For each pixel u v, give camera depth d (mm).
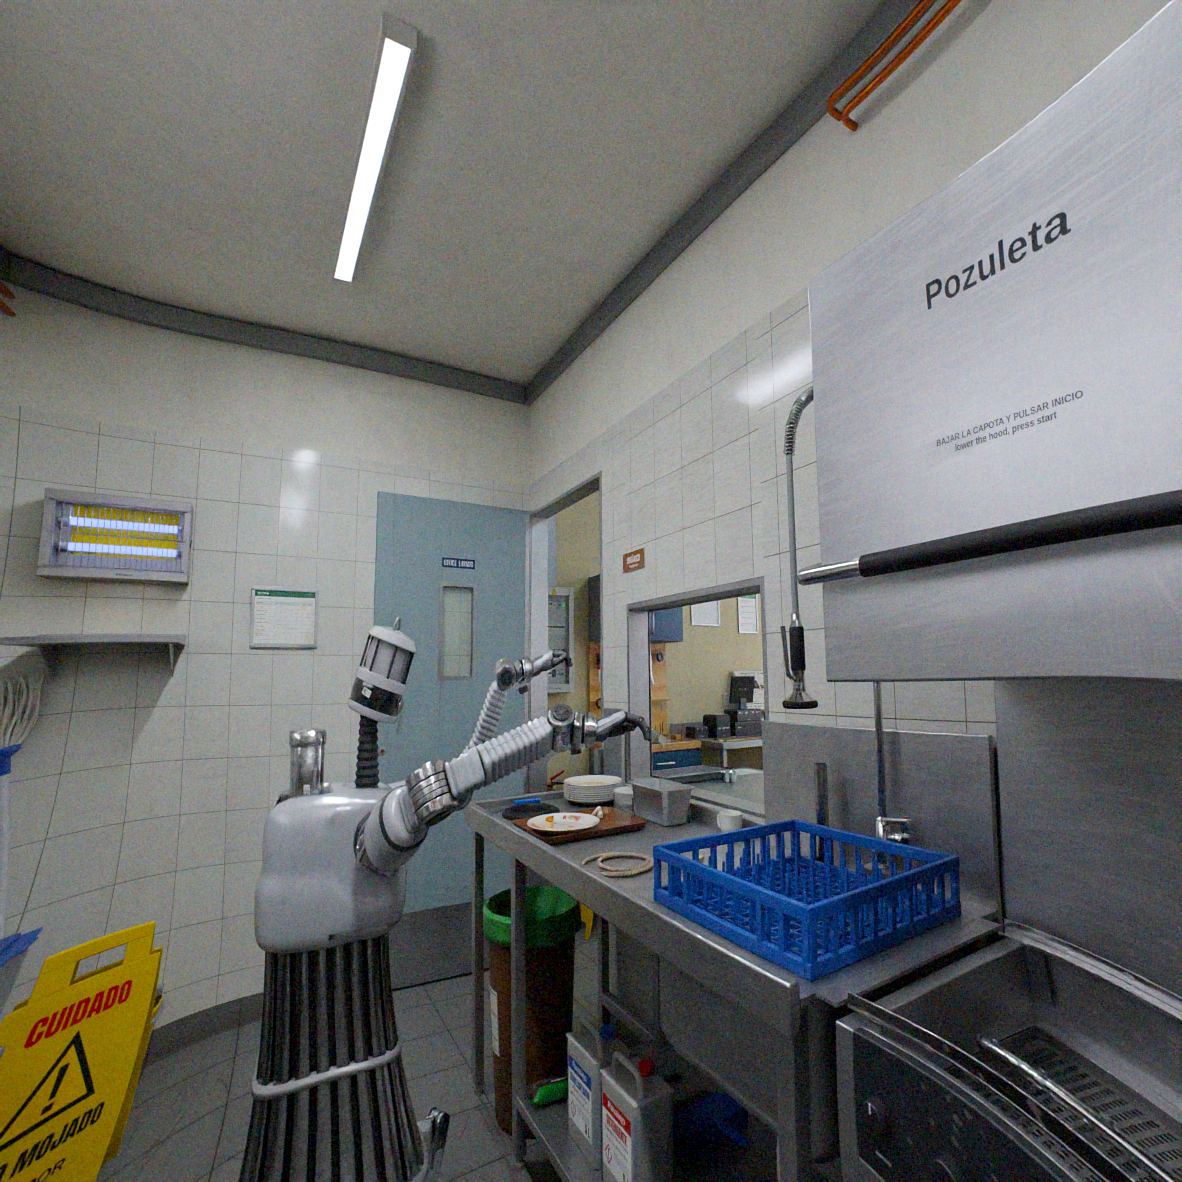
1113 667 670
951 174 1531
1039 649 734
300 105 1958
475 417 3821
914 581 892
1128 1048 1113
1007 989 1170
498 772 1375
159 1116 2468
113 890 2728
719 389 2325
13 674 2653
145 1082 2666
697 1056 1304
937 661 855
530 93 1958
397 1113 1551
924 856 1381
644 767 2794
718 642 5561
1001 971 1167
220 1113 2393
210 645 2988
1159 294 664
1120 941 1114
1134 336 673
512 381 3924
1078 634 698
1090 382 699
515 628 3786
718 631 5572
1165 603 641
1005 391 782
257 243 2586
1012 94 1421
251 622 3084
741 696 5202
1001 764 1280
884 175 1710
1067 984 1163
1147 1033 1095
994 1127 768
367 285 2926
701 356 2434
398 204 2419
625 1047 1816
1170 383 650
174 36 1810
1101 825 1127
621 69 1880
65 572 2657
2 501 2691
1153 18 709
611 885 1504
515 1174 2010
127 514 2835
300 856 1470
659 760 4527
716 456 2323
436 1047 2738
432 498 3597
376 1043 1532
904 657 901
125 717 2787
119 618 2808
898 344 929
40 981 2190
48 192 2422
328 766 3220
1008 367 779
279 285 2883
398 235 2597
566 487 3474
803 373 1961
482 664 3659
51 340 2810
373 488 3468
